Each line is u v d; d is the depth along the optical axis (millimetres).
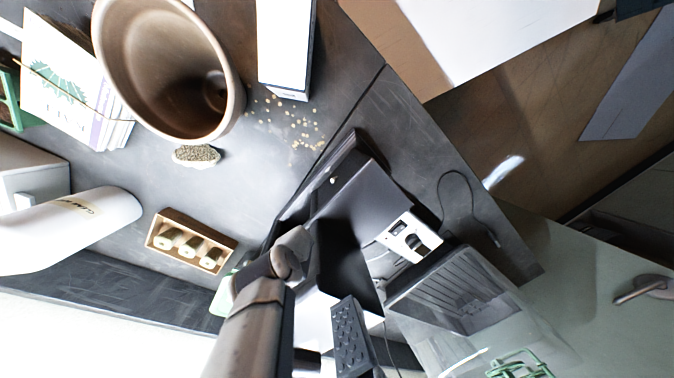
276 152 259
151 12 119
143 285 331
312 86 219
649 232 1226
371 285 169
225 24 180
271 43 130
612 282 540
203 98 206
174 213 285
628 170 1439
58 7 158
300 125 243
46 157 217
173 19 125
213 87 203
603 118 1152
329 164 258
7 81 162
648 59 975
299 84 146
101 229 223
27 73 155
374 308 140
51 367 216
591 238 623
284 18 123
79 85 165
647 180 1291
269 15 121
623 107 1123
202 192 280
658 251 1304
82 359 236
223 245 309
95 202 221
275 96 221
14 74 168
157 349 292
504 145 1203
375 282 456
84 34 167
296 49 133
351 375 53
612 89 1052
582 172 1400
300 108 231
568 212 1646
